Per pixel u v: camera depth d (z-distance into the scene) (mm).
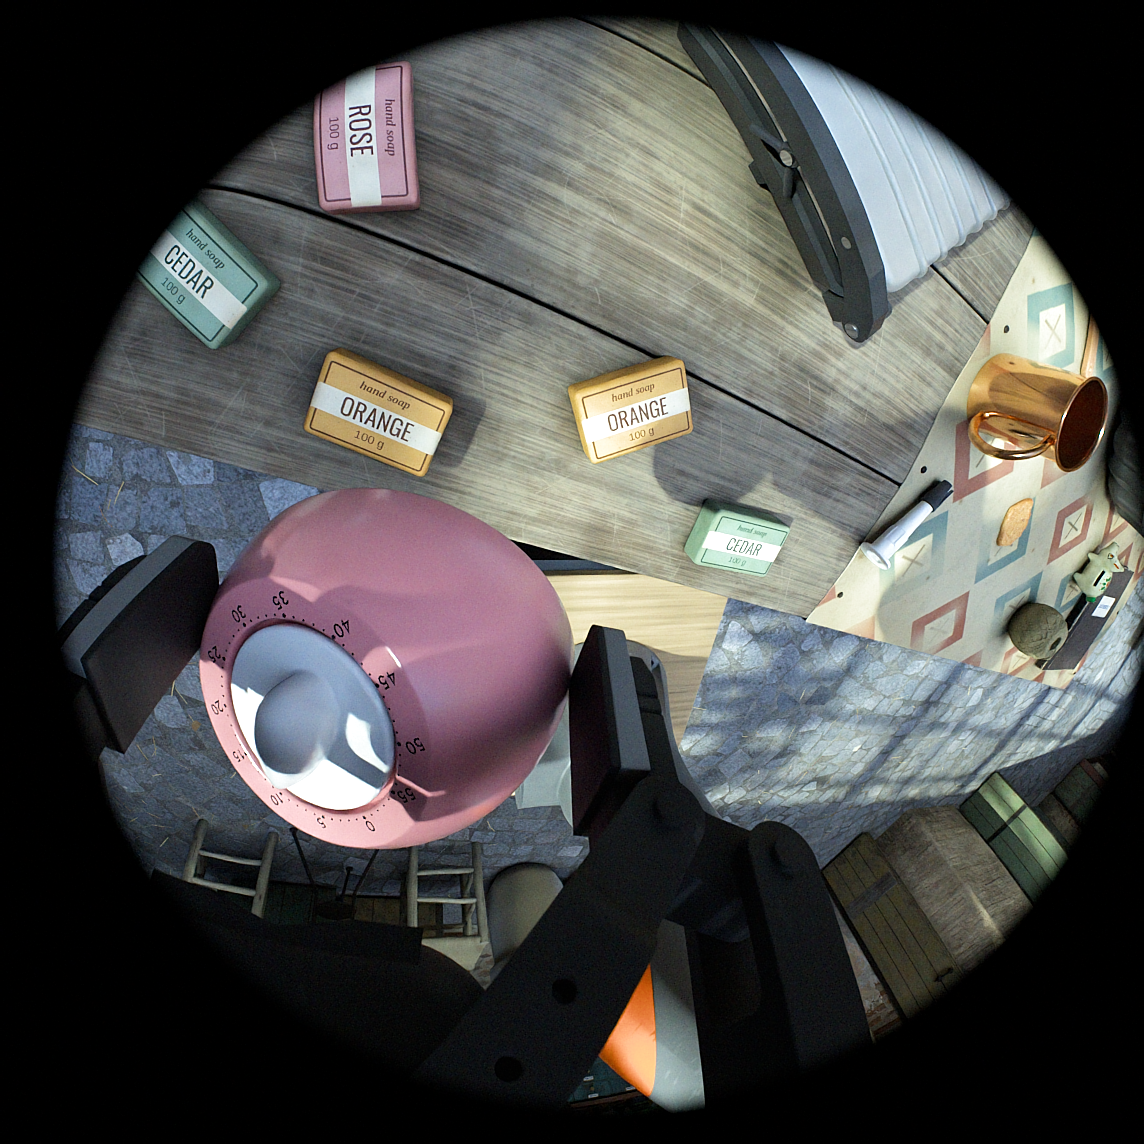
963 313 371
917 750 2547
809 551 464
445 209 256
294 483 1030
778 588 478
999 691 2493
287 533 86
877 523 467
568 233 279
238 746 92
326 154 205
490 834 1887
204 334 231
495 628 88
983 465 467
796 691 1908
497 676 87
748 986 67
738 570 415
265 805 1506
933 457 443
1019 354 407
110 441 865
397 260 263
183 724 1263
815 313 343
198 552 82
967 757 2862
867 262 230
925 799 3017
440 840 1836
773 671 1800
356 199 221
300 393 285
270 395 281
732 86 213
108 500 919
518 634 92
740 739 1979
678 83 246
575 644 685
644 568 423
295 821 93
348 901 1860
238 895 1612
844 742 2239
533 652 95
